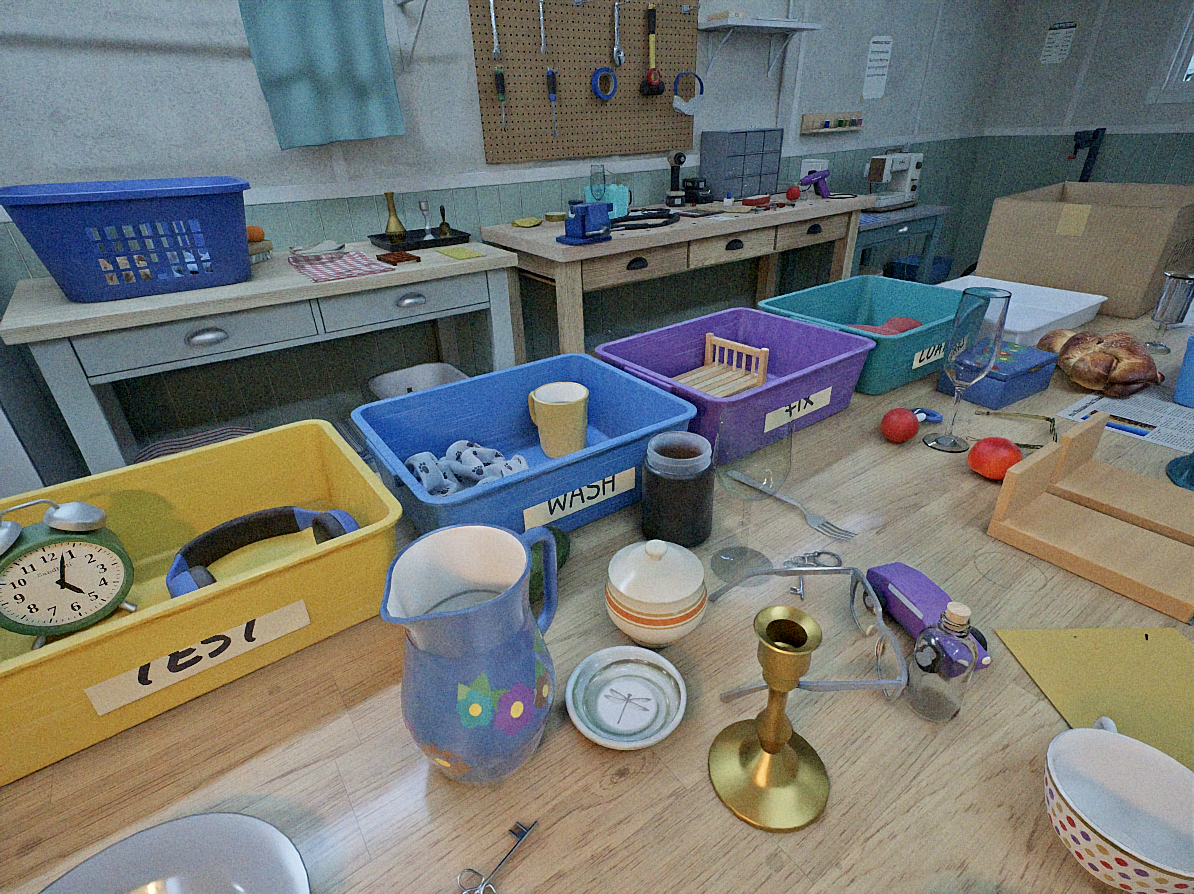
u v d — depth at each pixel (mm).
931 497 767
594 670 523
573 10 2418
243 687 539
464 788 451
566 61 2473
